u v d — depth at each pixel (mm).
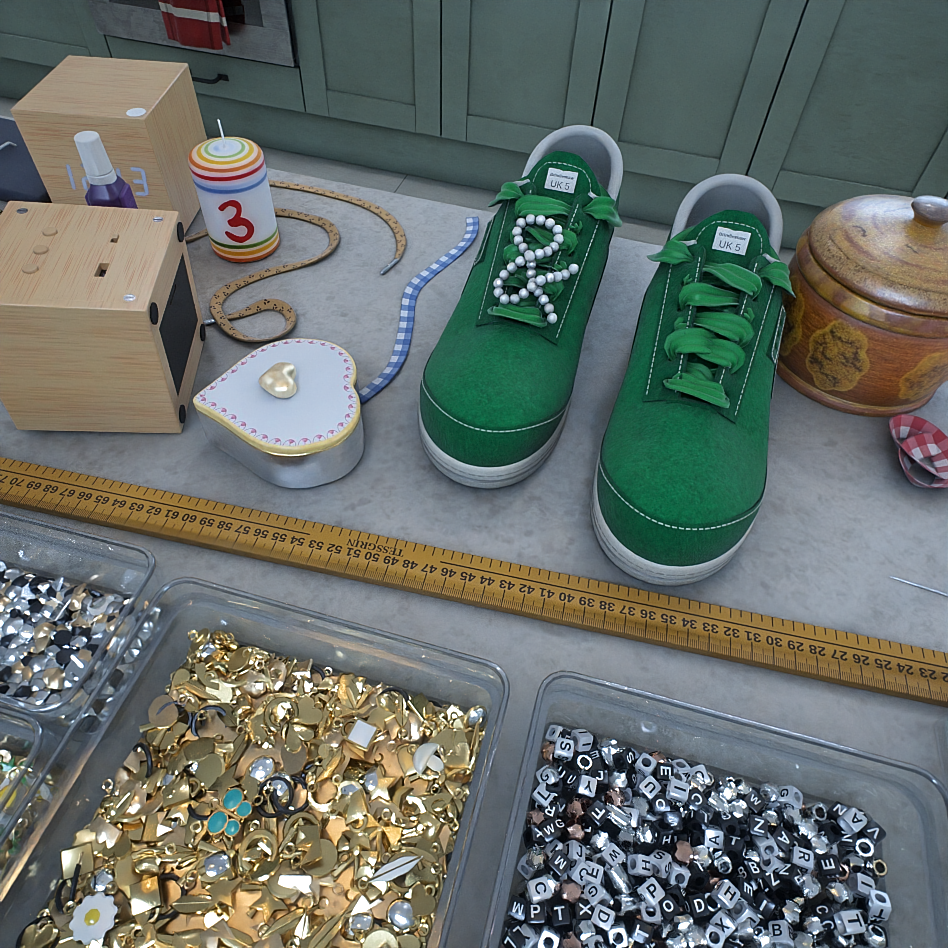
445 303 503
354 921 254
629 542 343
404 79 1844
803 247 429
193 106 538
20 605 333
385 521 383
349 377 401
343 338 476
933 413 449
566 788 292
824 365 431
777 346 396
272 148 2158
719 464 350
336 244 537
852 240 403
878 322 394
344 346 471
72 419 402
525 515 388
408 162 2058
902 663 333
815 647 337
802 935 252
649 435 361
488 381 382
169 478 396
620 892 263
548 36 1668
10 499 376
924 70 1502
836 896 261
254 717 296
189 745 289
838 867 267
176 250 400
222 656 316
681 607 348
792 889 267
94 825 268
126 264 369
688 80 1649
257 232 510
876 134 1617
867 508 399
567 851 270
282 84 1947
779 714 323
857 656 335
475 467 376
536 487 401
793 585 366
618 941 256
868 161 1663
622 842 274
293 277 516
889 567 375
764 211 444
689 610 347
